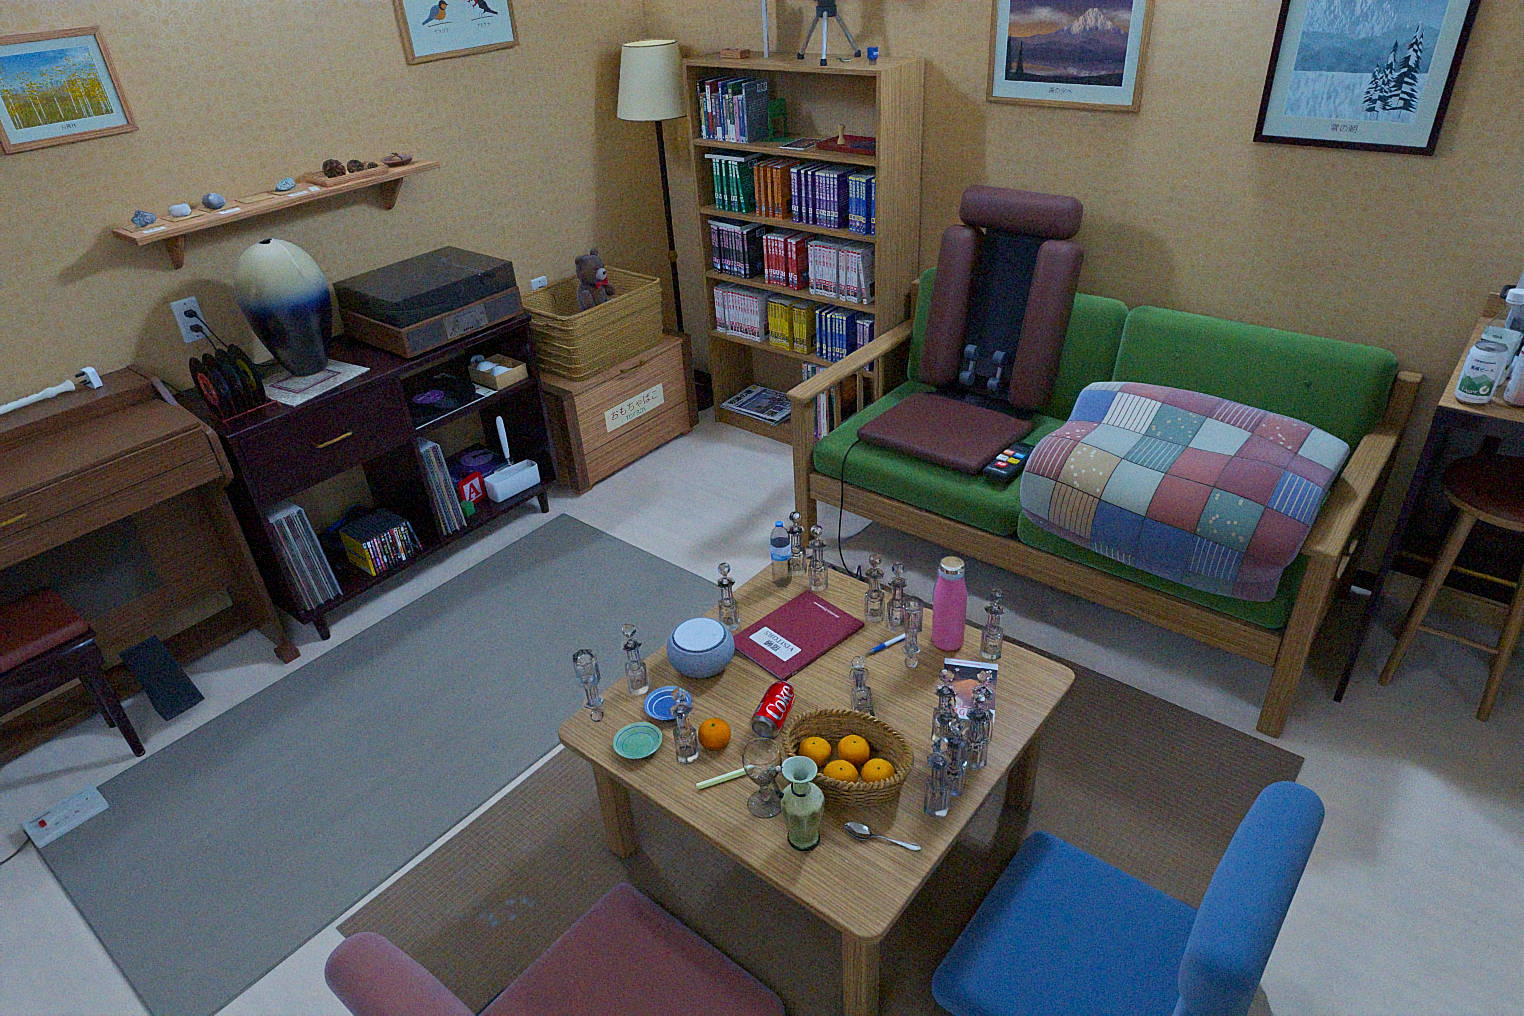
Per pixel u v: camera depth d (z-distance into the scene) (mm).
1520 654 2559
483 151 3243
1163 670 2587
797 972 1915
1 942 2084
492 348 3276
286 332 2609
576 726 1992
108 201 2456
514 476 3292
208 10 2499
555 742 2485
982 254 2934
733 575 3068
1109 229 2836
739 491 3505
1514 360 2035
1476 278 2322
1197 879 2040
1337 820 2149
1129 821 2175
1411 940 1901
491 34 3120
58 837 2311
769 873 1663
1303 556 2311
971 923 1897
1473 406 1959
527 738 2503
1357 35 2246
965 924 1982
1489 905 1954
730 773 1845
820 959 1936
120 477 2269
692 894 2080
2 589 2376
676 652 2053
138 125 2456
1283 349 2515
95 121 2371
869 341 3297
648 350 3598
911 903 2031
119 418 2413
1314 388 2487
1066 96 2729
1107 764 2319
